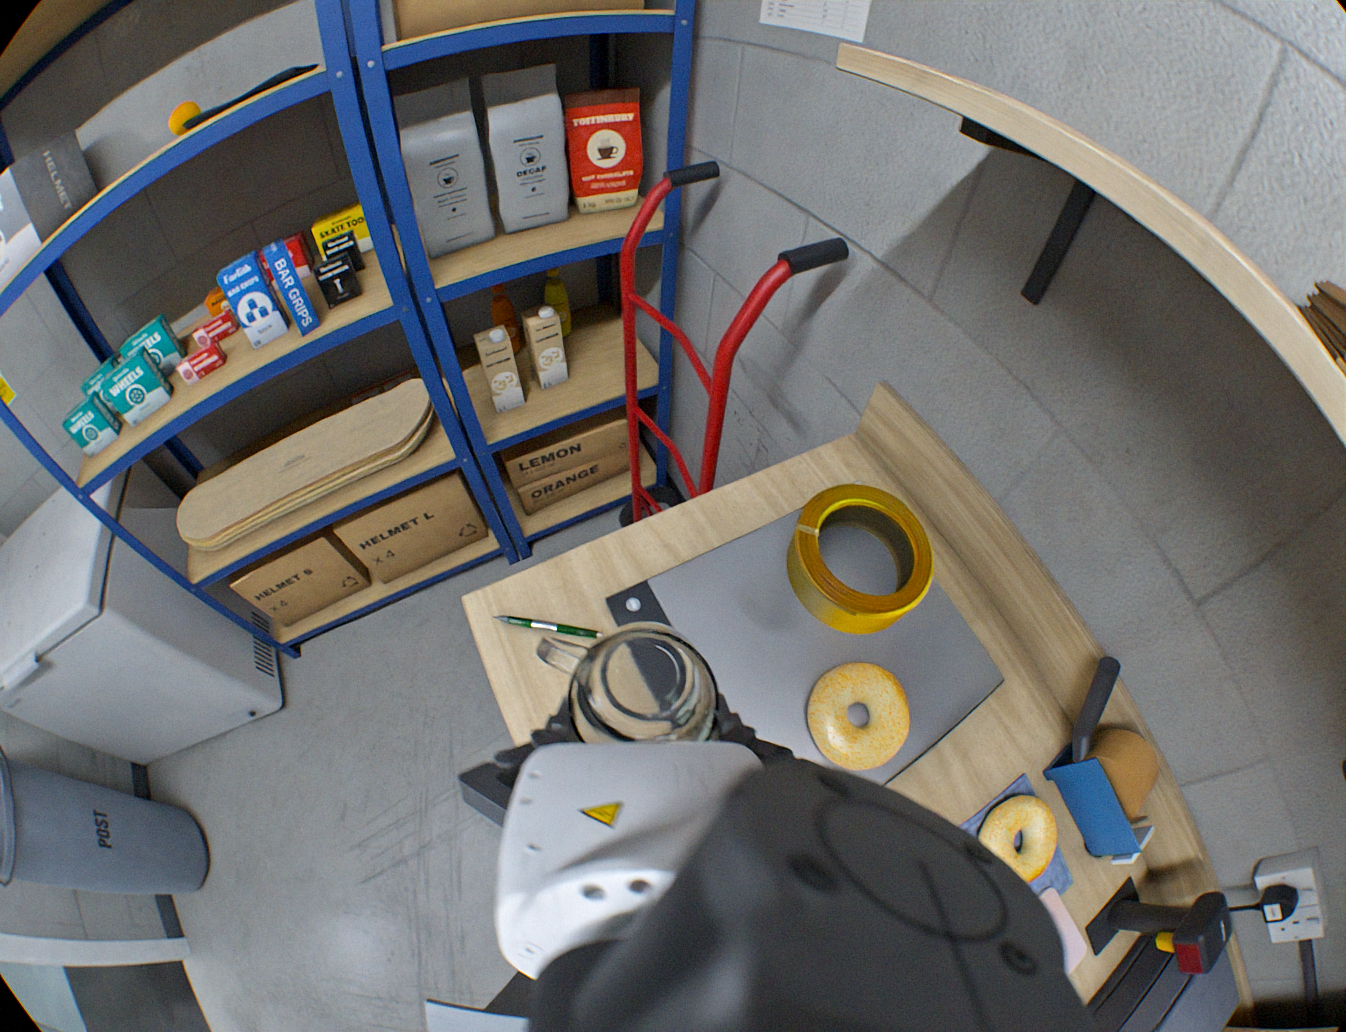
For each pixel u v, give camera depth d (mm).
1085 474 398
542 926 99
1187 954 162
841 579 541
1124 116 199
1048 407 415
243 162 554
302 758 1095
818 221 599
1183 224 98
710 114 670
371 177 515
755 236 737
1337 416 62
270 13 340
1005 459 493
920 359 555
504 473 1570
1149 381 298
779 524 575
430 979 809
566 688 478
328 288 665
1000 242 382
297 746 1111
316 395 1109
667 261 937
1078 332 349
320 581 1163
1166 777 330
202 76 344
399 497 1121
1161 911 246
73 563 484
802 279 688
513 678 478
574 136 745
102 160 287
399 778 1125
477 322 1252
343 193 764
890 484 650
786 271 525
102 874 359
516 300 1264
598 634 503
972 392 502
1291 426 175
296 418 1116
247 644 1071
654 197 673
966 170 371
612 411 1406
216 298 664
